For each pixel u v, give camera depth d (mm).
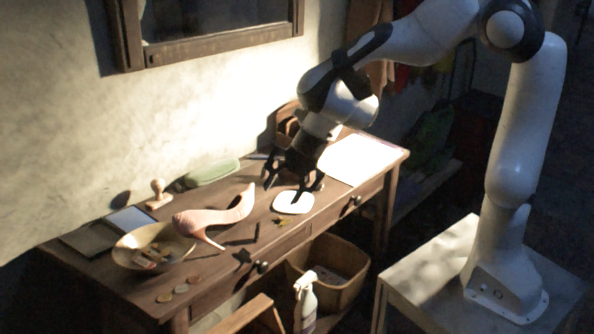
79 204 1118
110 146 1130
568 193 3173
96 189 1137
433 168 2261
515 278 1092
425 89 2496
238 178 1399
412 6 1904
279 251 1283
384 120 2221
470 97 2647
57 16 968
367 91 1007
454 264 1227
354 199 1516
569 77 5503
